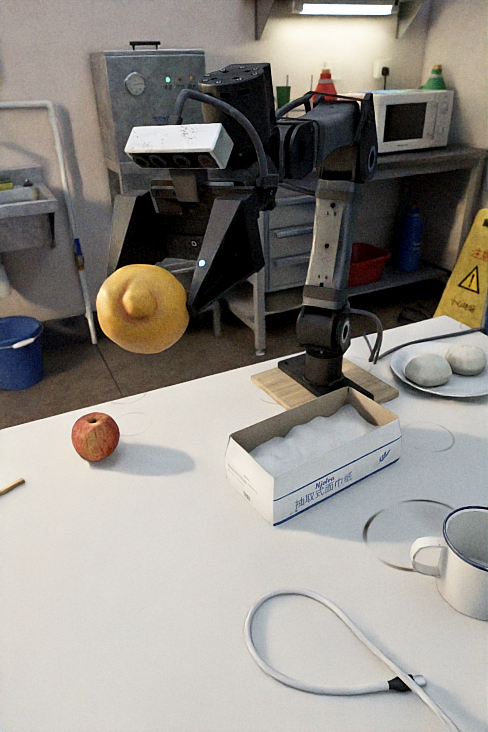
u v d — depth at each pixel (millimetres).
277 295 2883
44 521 688
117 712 480
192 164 435
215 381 985
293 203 2320
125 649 533
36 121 2297
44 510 706
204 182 460
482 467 755
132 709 482
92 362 2623
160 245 508
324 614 560
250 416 882
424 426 844
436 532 653
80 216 2545
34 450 819
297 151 576
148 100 2187
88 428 756
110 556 635
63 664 521
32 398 2347
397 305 3132
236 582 598
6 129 2263
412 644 529
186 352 2687
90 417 780
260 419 874
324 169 803
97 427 759
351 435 771
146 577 608
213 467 772
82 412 907
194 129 422
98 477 760
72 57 2253
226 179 456
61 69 2254
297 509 678
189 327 2947
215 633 545
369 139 762
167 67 2164
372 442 719
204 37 2439
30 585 603
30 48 2177
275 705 482
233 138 485
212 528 670
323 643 532
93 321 2793
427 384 920
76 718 477
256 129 485
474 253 2633
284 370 978
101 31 2257
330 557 625
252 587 592
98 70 2182
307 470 665
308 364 911
